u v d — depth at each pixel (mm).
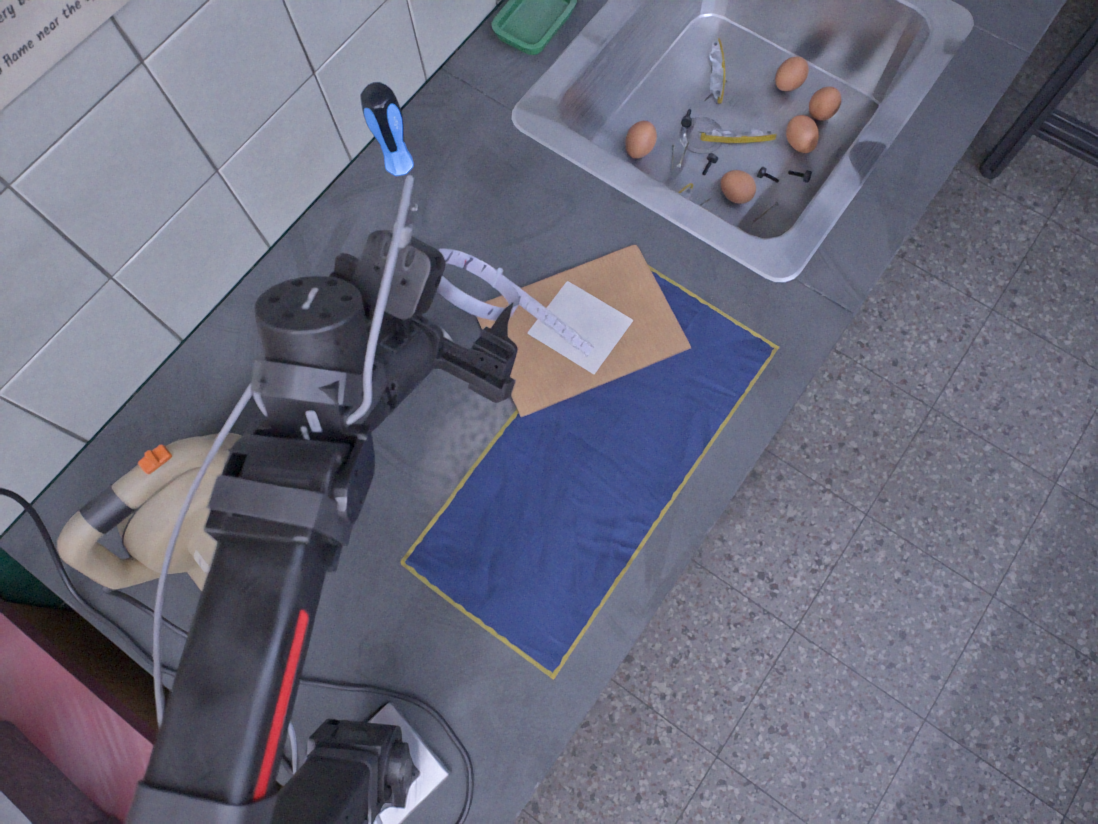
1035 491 1745
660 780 1575
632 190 986
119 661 991
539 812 1559
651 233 970
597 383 905
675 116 1221
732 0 1241
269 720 404
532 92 1033
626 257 955
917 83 1031
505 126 1020
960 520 1727
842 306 939
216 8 712
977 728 1598
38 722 815
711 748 1592
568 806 1562
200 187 820
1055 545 1708
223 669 405
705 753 1589
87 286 769
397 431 896
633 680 1633
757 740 1595
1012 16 1065
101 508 643
